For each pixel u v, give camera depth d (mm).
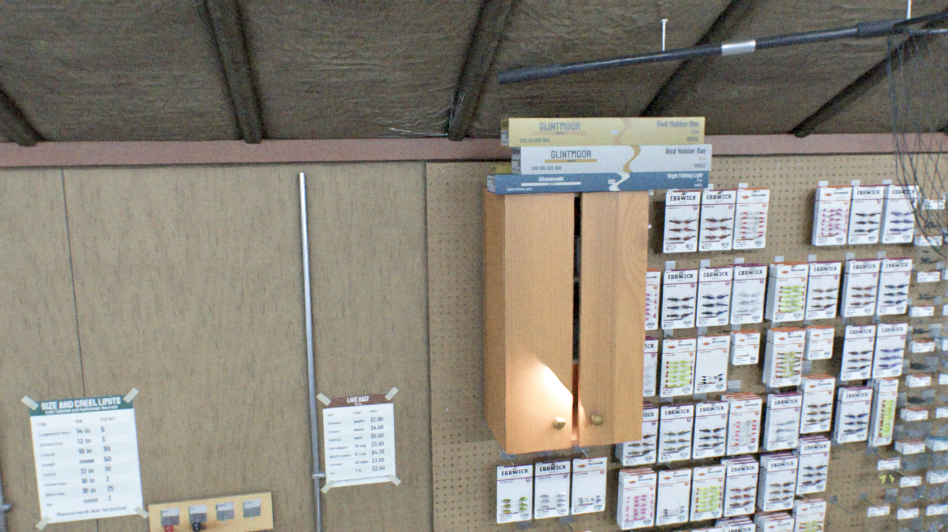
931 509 2664
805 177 2443
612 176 1972
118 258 2063
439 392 2294
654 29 1729
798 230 2468
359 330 2237
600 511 2479
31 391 2070
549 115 2095
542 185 1935
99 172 2018
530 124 1908
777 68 1959
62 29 1515
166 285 2101
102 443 2131
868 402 2539
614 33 1722
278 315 2179
